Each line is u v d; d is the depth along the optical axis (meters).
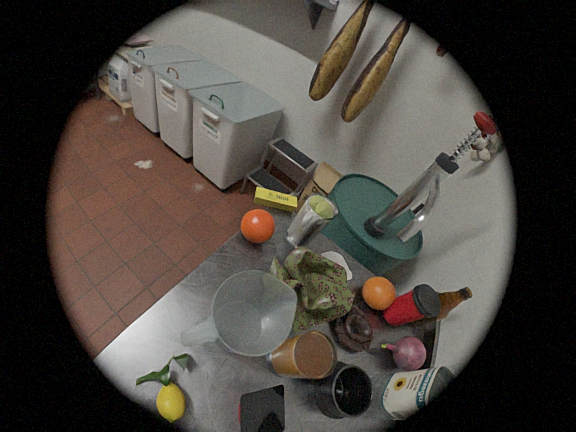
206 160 1.468
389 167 1.375
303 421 0.305
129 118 1.803
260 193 0.550
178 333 0.328
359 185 0.802
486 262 0.470
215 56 1.617
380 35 0.985
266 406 0.269
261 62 1.448
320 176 1.408
